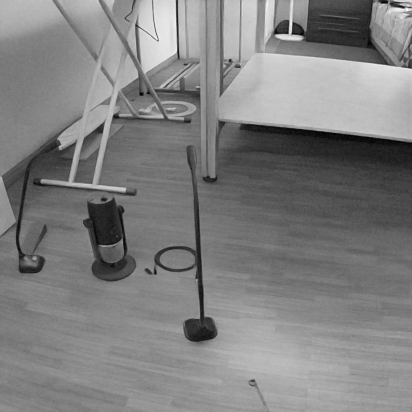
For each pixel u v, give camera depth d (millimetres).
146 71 2543
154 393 737
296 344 836
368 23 3628
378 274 1016
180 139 1746
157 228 1199
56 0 1139
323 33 3793
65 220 1234
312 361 796
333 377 759
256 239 1152
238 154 1618
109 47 1996
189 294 970
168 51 2884
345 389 732
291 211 1271
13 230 1189
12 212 1191
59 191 1383
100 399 721
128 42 1430
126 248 1037
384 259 1066
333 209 1279
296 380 758
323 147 1680
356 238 1149
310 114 1371
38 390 730
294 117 1342
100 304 939
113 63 2076
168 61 2896
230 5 2769
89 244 1134
